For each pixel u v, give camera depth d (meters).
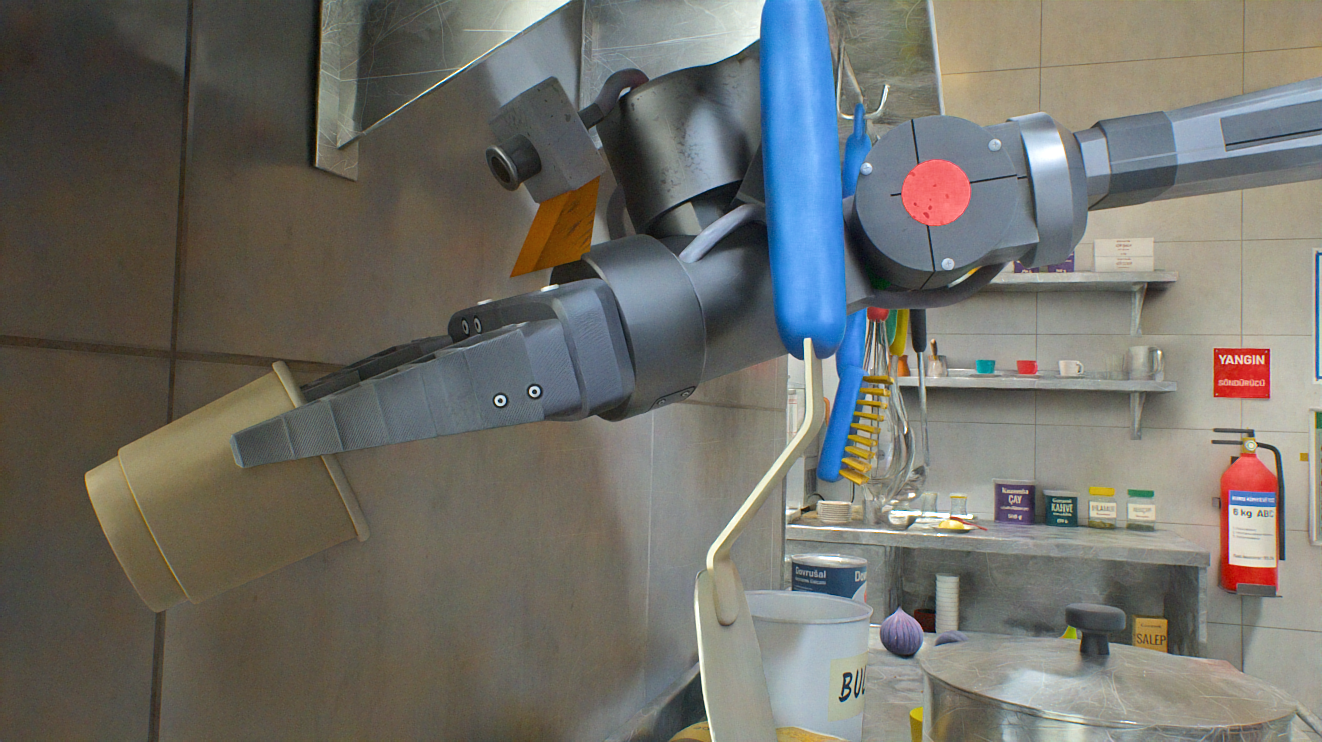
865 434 3.613
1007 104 3.537
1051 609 3.385
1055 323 3.452
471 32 0.464
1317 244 3.243
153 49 0.382
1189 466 3.311
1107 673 0.663
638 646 0.933
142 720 0.382
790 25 0.336
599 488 0.832
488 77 0.637
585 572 0.805
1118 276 3.172
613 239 0.407
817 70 0.334
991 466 3.485
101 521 0.285
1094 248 3.264
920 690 1.194
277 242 0.449
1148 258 3.213
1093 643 0.704
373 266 0.519
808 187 0.330
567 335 0.307
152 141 0.382
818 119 0.332
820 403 0.343
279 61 0.449
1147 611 3.303
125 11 0.370
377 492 0.526
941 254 0.362
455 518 0.604
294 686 0.465
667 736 0.935
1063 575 3.380
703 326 0.359
